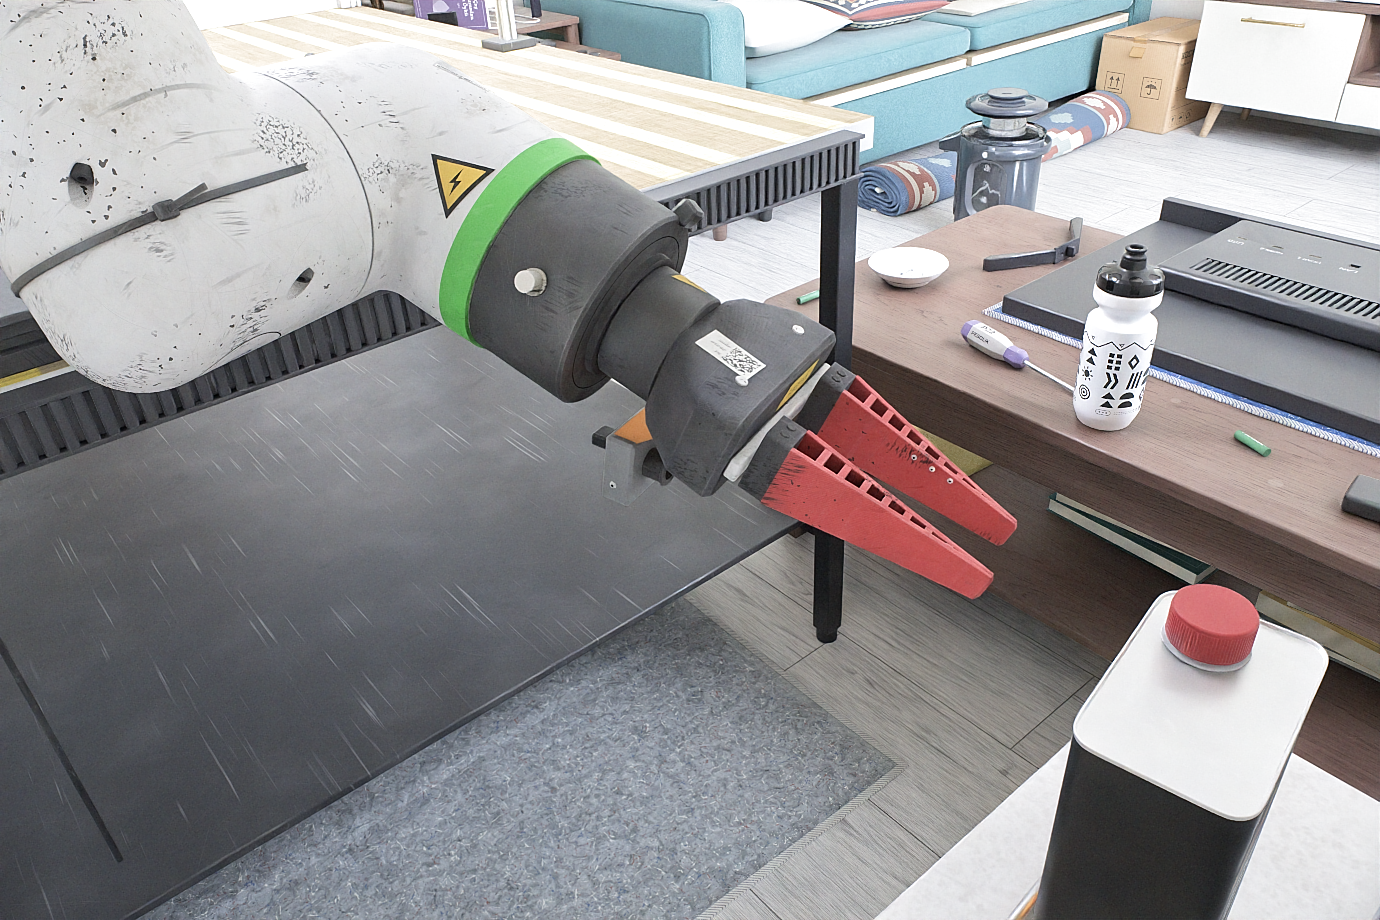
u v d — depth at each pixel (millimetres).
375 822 1264
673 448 422
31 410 646
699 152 1019
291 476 1530
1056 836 405
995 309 1440
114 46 342
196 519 1447
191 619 1264
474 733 1378
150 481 1538
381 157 421
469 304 446
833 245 1166
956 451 1683
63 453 668
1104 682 399
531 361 445
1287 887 528
